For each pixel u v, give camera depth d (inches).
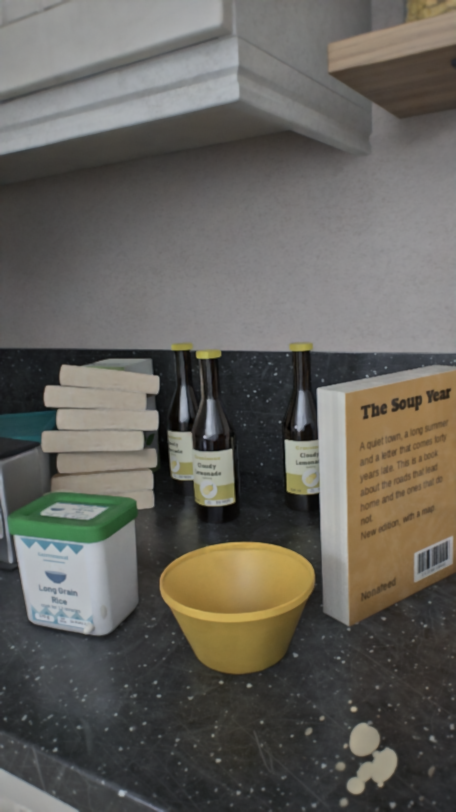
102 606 22.02
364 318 34.85
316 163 34.45
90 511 22.96
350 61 23.42
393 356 33.83
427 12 24.39
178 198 39.53
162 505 35.31
